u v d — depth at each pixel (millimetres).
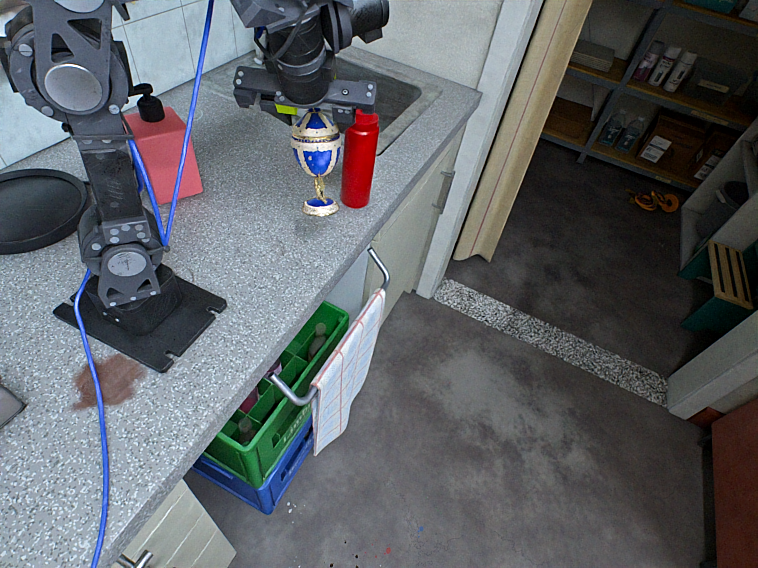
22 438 468
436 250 1638
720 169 2345
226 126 907
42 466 453
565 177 2622
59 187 701
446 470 1389
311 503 1275
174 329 568
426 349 1680
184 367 546
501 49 1089
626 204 2521
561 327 1845
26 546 408
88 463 460
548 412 1574
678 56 2491
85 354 539
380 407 1499
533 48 1249
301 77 445
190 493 640
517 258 2091
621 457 1498
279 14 372
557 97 2844
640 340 1857
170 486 480
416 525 1274
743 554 1163
